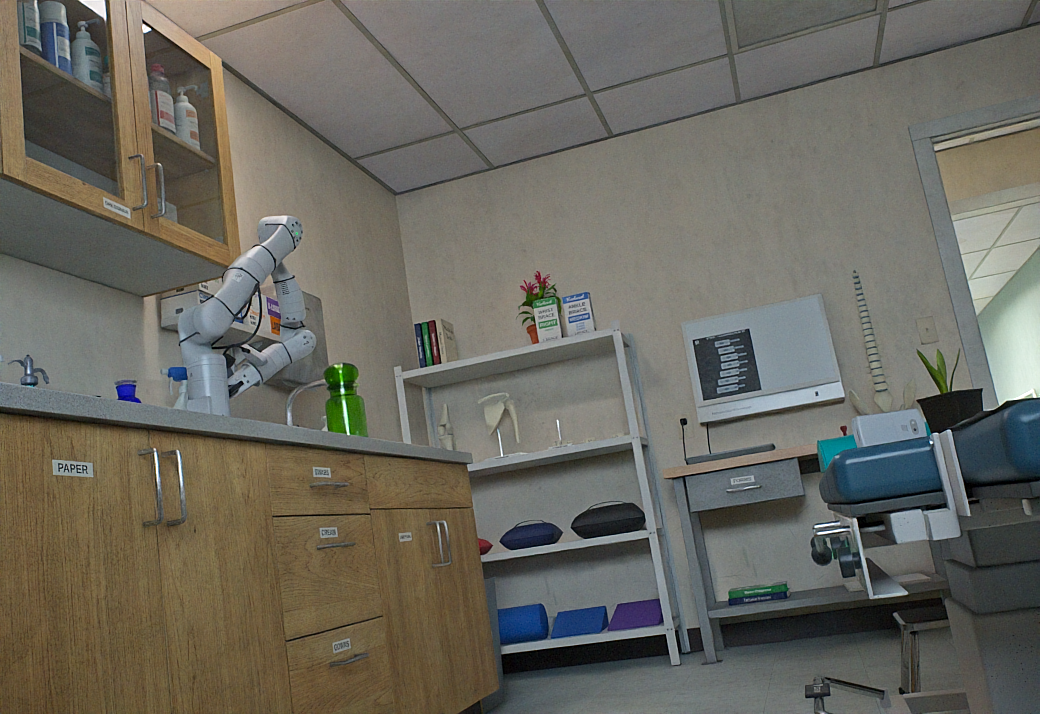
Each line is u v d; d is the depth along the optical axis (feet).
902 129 13.994
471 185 15.895
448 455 10.452
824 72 14.160
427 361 14.709
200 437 6.270
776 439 13.897
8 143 6.289
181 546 5.855
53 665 4.718
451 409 15.438
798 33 12.818
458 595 10.098
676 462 14.270
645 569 14.182
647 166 15.051
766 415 13.986
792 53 13.403
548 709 10.873
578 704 10.897
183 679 5.625
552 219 15.391
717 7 11.897
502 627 13.506
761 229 14.389
